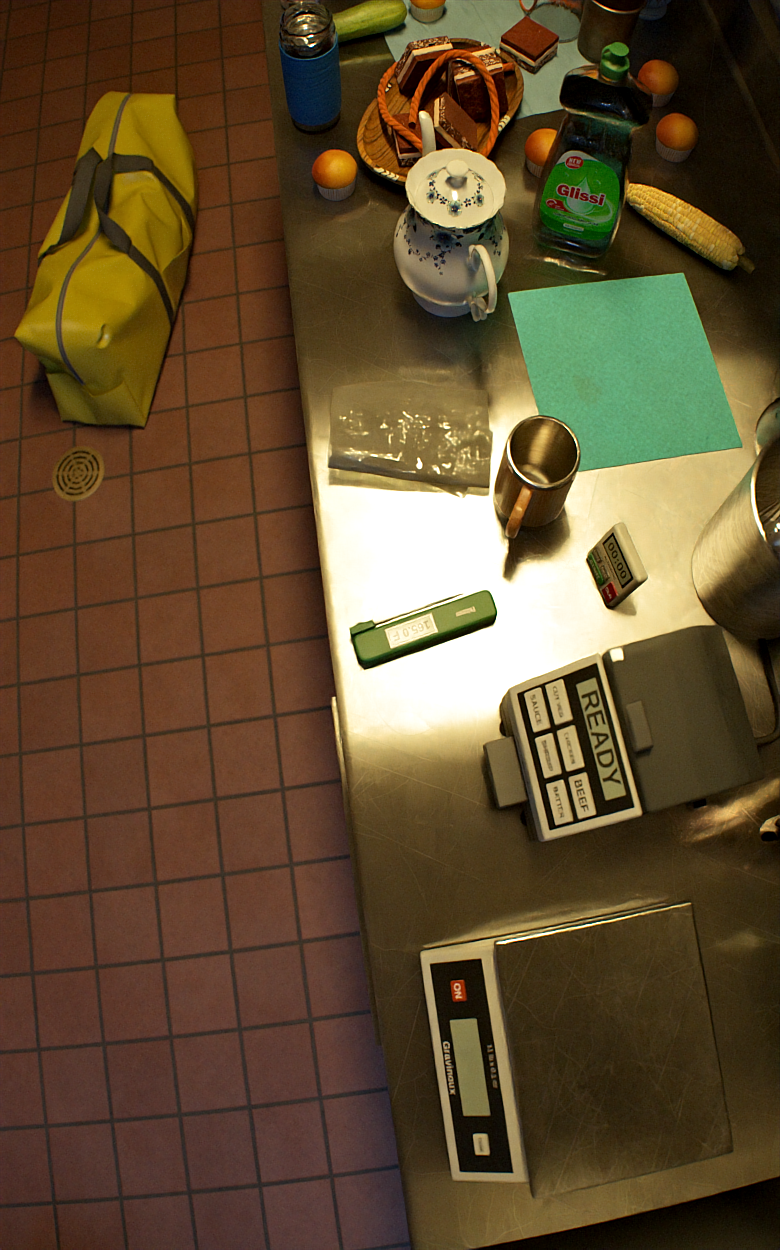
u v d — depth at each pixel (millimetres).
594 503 894
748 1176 702
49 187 2146
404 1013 751
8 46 2328
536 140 988
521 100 1033
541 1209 699
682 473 904
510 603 863
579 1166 632
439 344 951
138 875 1637
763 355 949
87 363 1684
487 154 991
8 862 1642
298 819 1670
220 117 2207
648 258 988
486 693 836
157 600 1801
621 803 669
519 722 741
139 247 1740
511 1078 675
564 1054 658
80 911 1616
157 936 1603
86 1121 1499
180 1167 1477
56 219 1764
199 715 1730
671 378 937
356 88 1073
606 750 682
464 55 965
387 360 945
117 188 1786
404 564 875
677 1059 655
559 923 773
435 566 874
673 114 1006
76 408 1864
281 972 1585
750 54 1042
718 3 1094
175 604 1798
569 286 973
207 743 1713
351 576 872
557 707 713
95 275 1673
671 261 987
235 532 1844
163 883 1633
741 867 785
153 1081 1523
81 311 1625
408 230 862
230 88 2241
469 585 868
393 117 1004
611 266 984
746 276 982
